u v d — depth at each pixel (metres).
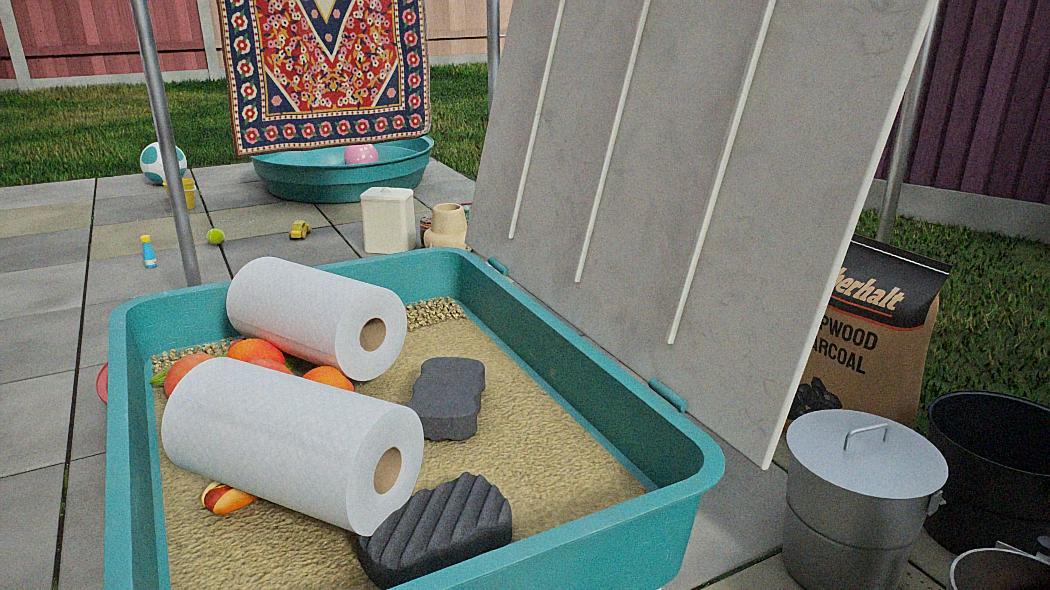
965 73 2.895
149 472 0.803
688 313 0.786
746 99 0.727
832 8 0.645
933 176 3.088
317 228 3.059
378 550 0.665
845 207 0.625
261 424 0.675
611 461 0.843
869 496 1.093
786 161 0.681
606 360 0.883
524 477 0.815
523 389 0.989
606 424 0.873
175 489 0.796
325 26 2.044
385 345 0.957
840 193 0.630
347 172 3.280
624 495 0.788
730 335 0.732
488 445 0.870
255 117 2.032
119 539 0.601
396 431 0.687
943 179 3.063
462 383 0.927
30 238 2.931
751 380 0.706
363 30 2.080
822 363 1.528
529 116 1.102
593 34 0.964
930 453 1.188
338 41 2.073
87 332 2.156
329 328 0.890
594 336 0.933
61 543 1.359
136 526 0.640
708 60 0.776
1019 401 1.391
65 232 3.000
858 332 1.438
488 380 1.011
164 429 0.718
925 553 1.331
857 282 1.455
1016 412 1.398
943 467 1.155
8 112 5.663
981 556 0.968
